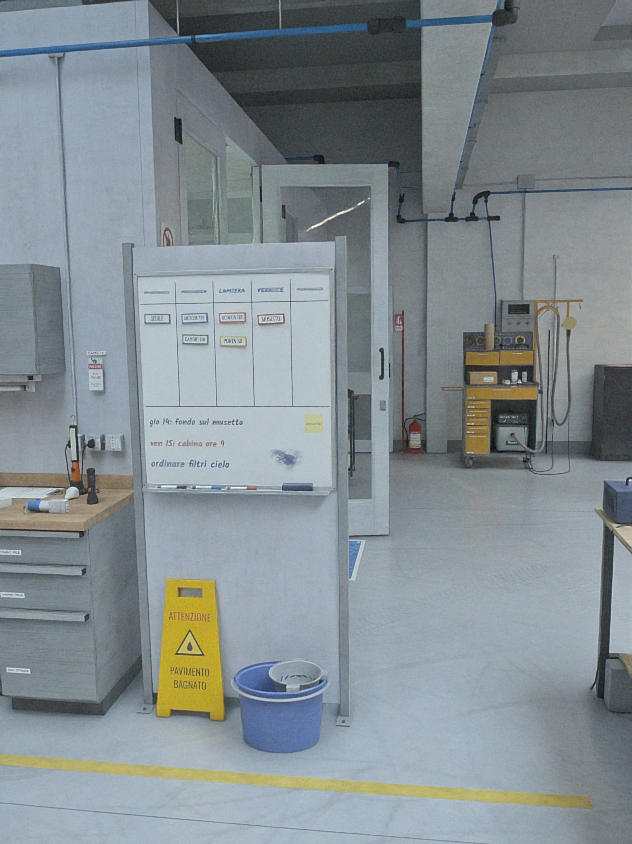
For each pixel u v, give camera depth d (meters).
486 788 2.695
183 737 3.061
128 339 3.104
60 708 3.264
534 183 9.002
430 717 3.190
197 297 3.036
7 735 3.086
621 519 2.997
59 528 3.032
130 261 3.058
